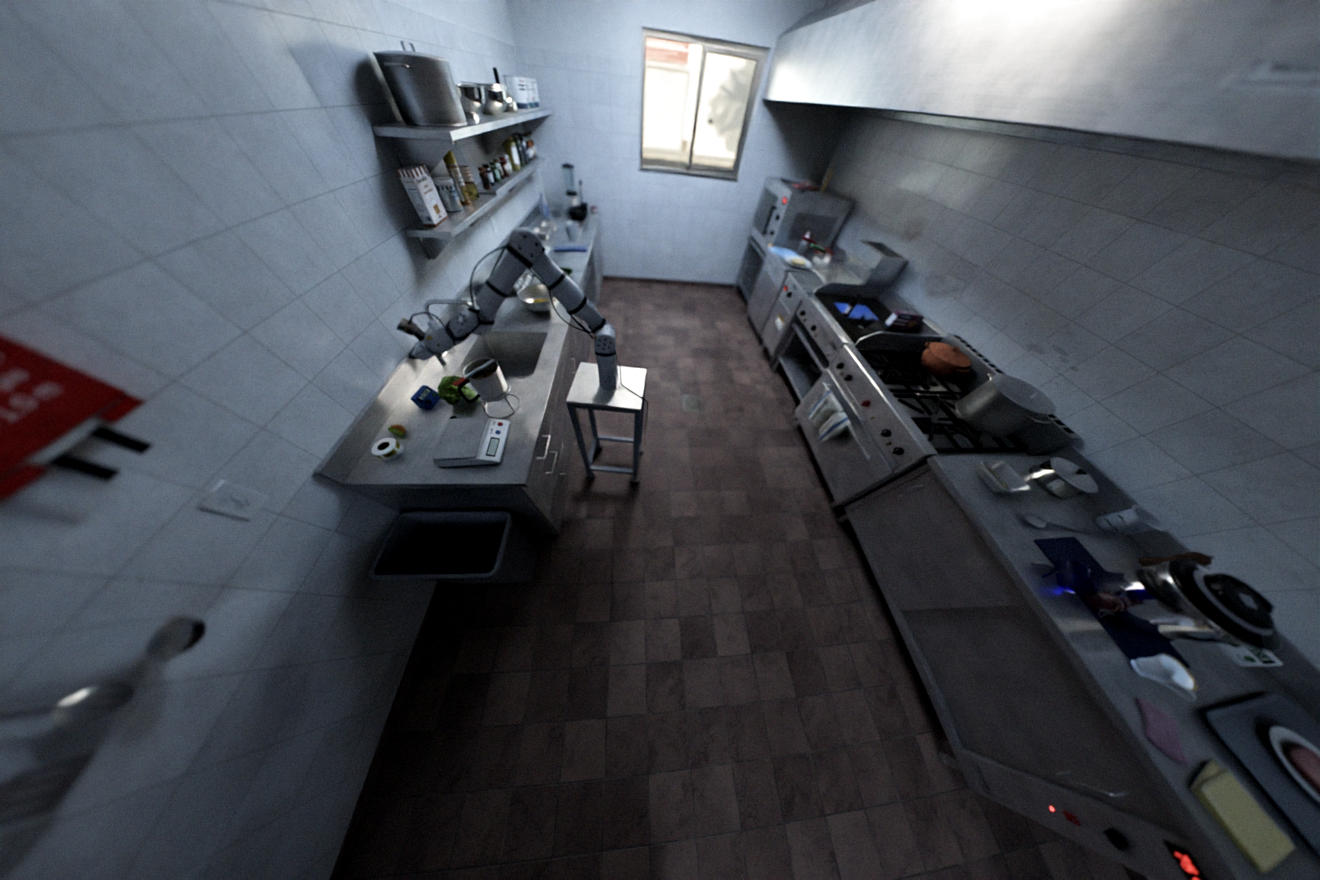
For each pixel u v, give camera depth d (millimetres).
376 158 1062
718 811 1106
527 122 2439
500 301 856
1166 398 1032
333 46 876
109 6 474
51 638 444
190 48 578
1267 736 708
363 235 1027
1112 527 1068
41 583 437
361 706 1027
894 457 1467
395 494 1055
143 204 533
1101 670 788
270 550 763
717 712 1300
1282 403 818
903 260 2093
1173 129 551
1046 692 921
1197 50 517
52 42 425
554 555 1675
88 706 458
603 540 1756
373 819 1009
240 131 672
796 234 2819
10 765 405
